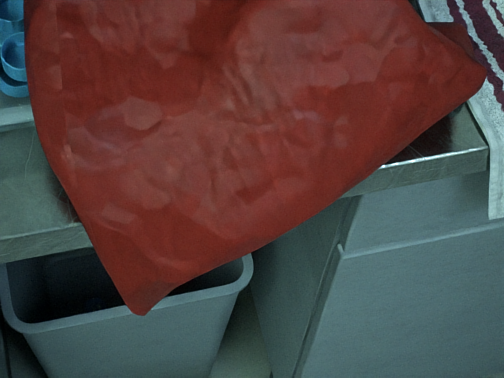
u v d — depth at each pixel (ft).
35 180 2.551
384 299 3.698
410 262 3.442
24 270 4.573
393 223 3.127
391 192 2.933
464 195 3.070
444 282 3.691
